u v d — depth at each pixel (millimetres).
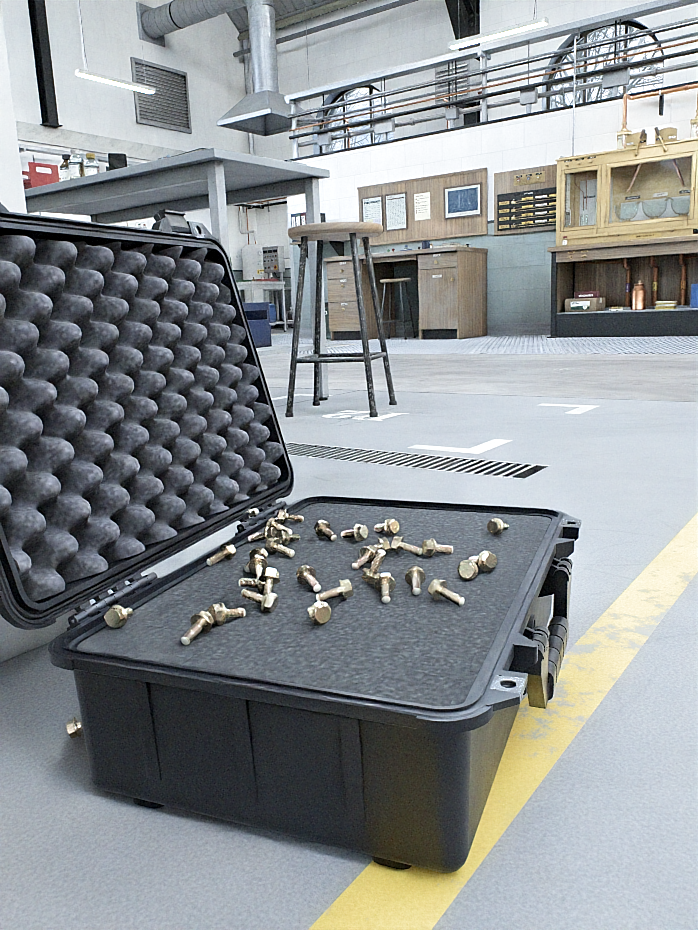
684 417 2214
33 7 11034
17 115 11001
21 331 610
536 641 550
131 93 12530
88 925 456
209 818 548
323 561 722
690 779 569
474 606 600
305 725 483
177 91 13284
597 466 1627
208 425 843
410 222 8242
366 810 481
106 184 2747
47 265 670
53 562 600
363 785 477
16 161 777
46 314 641
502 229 7644
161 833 535
